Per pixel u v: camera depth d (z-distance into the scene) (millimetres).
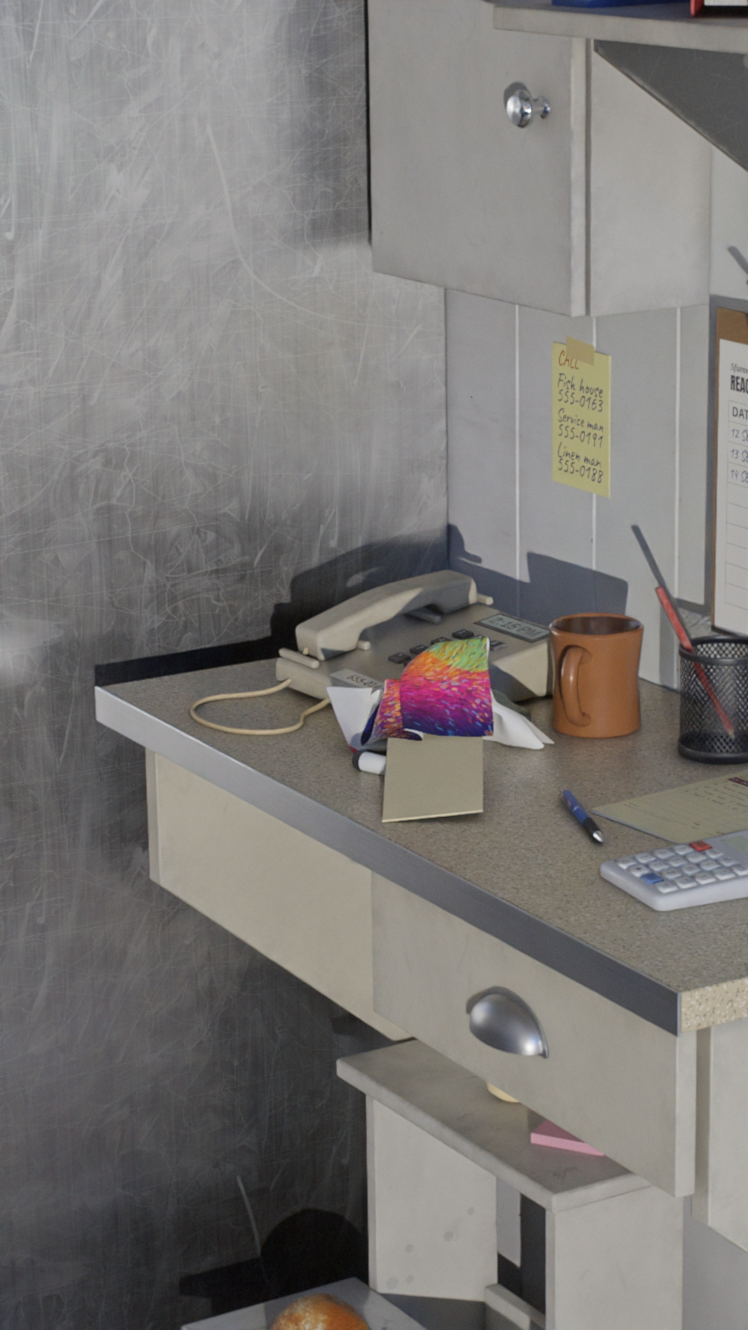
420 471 3350
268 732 2937
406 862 2613
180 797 3137
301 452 3272
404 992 2678
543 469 3212
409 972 2665
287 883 3222
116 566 3194
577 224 2831
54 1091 3293
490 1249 3390
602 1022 2411
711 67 2727
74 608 3180
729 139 2753
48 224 3074
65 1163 3318
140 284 3138
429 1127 3135
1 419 3095
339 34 3188
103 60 3065
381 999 2715
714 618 2921
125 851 3272
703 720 2897
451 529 3387
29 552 3142
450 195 3000
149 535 3205
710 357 2935
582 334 3115
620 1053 2395
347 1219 3518
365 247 3257
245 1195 3442
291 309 3229
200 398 3200
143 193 3118
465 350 3310
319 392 3267
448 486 3380
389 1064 3265
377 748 2870
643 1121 2381
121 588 3202
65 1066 3293
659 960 2356
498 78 2898
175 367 3178
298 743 2912
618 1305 3059
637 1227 3049
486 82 2917
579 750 2877
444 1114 3139
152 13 3080
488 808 2716
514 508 3271
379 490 3330
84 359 3125
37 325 3092
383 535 3345
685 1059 2333
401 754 2803
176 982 3338
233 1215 3440
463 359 3316
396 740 2832
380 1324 3250
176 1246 3412
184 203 3143
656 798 2731
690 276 2904
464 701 2833
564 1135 3060
